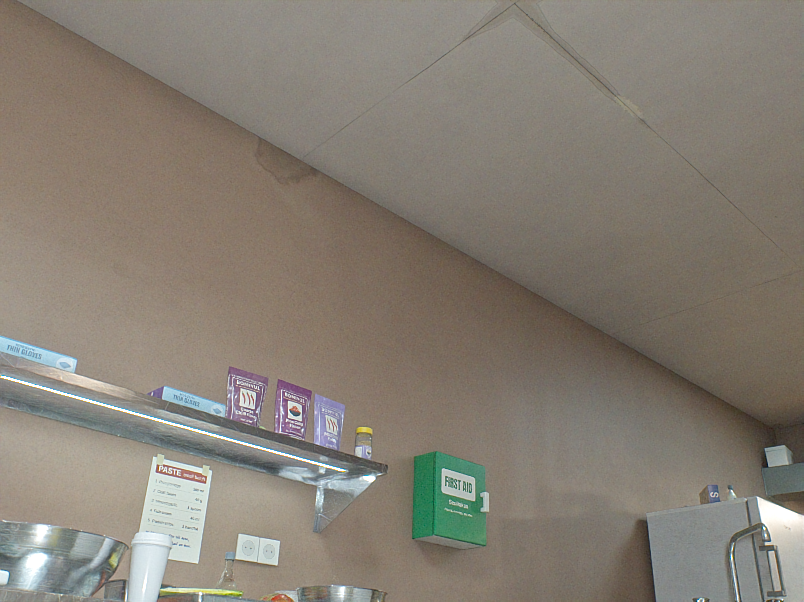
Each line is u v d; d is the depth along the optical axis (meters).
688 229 3.749
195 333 2.694
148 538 1.665
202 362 2.676
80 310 2.419
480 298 3.989
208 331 2.736
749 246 3.867
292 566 2.660
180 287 2.713
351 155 3.327
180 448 2.506
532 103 2.998
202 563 2.429
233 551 2.520
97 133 2.676
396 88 2.951
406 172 3.422
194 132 2.992
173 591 1.821
